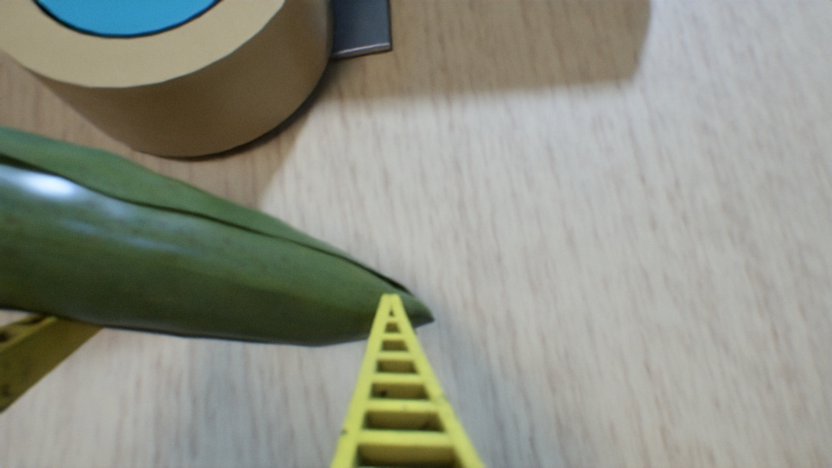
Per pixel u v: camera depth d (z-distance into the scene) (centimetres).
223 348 20.1
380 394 10.2
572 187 21.5
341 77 23.1
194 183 21.9
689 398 19.1
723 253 20.6
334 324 13.7
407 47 23.4
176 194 12.1
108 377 19.9
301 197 21.6
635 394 19.2
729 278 20.3
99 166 11.4
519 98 22.6
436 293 20.4
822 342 19.6
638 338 19.8
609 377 19.4
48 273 10.5
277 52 18.7
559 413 19.1
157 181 12.2
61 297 10.8
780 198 21.1
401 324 12.6
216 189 21.8
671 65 22.9
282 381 19.7
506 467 18.7
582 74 22.8
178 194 12.2
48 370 12.5
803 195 21.1
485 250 20.8
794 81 22.5
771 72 22.6
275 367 19.8
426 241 21.0
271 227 13.3
